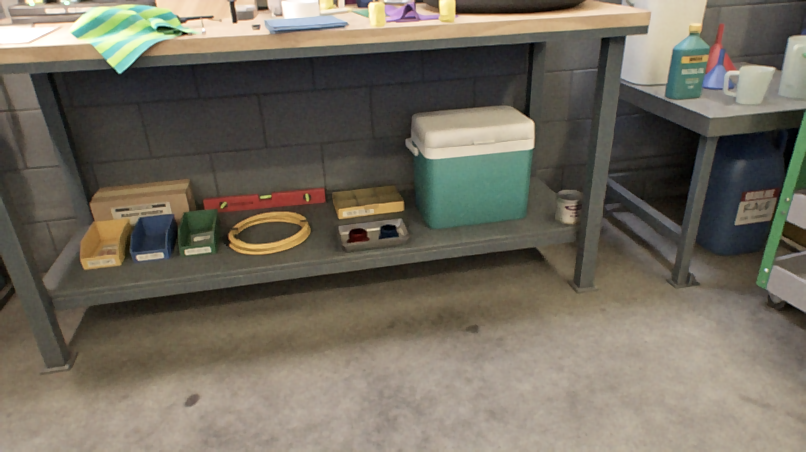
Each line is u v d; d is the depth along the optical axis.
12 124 1.954
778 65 2.487
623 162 2.535
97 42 1.308
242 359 1.702
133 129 2.042
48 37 1.396
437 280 2.066
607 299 1.930
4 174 2.017
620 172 2.454
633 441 1.389
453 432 1.428
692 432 1.410
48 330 1.631
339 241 1.805
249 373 1.646
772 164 2.028
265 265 1.753
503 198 1.938
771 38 2.424
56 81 1.926
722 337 1.735
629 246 2.253
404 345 1.739
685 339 1.731
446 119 1.905
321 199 2.160
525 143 1.861
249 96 2.076
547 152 2.433
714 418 1.449
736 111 1.745
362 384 1.591
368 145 2.251
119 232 1.919
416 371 1.633
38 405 1.557
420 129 1.856
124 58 1.312
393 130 2.246
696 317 1.828
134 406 1.541
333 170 2.265
